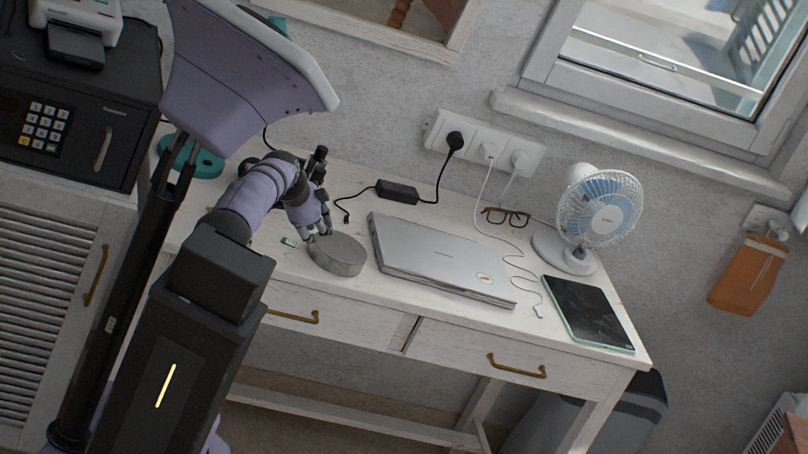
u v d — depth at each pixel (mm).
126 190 2953
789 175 3757
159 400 2390
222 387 2364
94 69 2861
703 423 4183
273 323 3037
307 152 3446
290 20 3276
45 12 2887
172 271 2314
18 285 2989
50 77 2789
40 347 3091
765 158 3783
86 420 2635
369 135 3474
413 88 3426
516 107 3445
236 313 2313
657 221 3761
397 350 3160
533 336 3170
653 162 3660
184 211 2999
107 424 2439
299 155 3417
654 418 3791
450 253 3266
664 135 3691
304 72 2222
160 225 2438
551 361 3227
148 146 2908
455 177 3580
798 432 2669
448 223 3439
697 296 3921
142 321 2344
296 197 2776
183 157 3137
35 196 2878
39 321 3274
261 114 2364
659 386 3890
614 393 3330
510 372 3223
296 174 2725
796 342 4078
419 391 3928
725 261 3873
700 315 3960
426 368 3889
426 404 3957
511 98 3469
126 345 3018
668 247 3814
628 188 3480
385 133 3478
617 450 3815
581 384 3279
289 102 2350
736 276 3805
